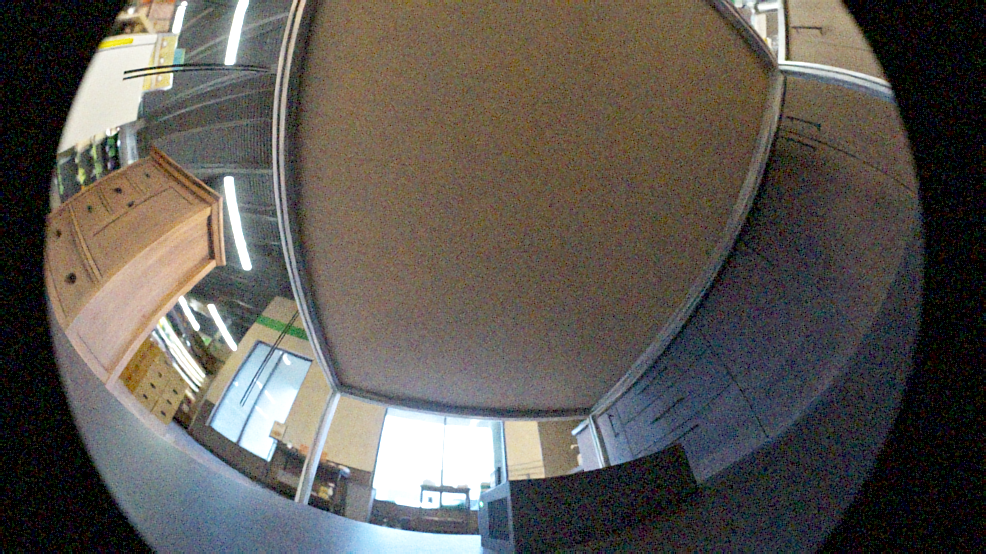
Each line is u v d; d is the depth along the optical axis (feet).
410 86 1.220
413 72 1.174
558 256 1.875
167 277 1.528
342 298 2.043
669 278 2.045
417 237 1.757
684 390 2.557
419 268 1.895
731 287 2.198
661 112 1.273
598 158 1.481
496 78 1.220
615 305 2.182
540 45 1.101
